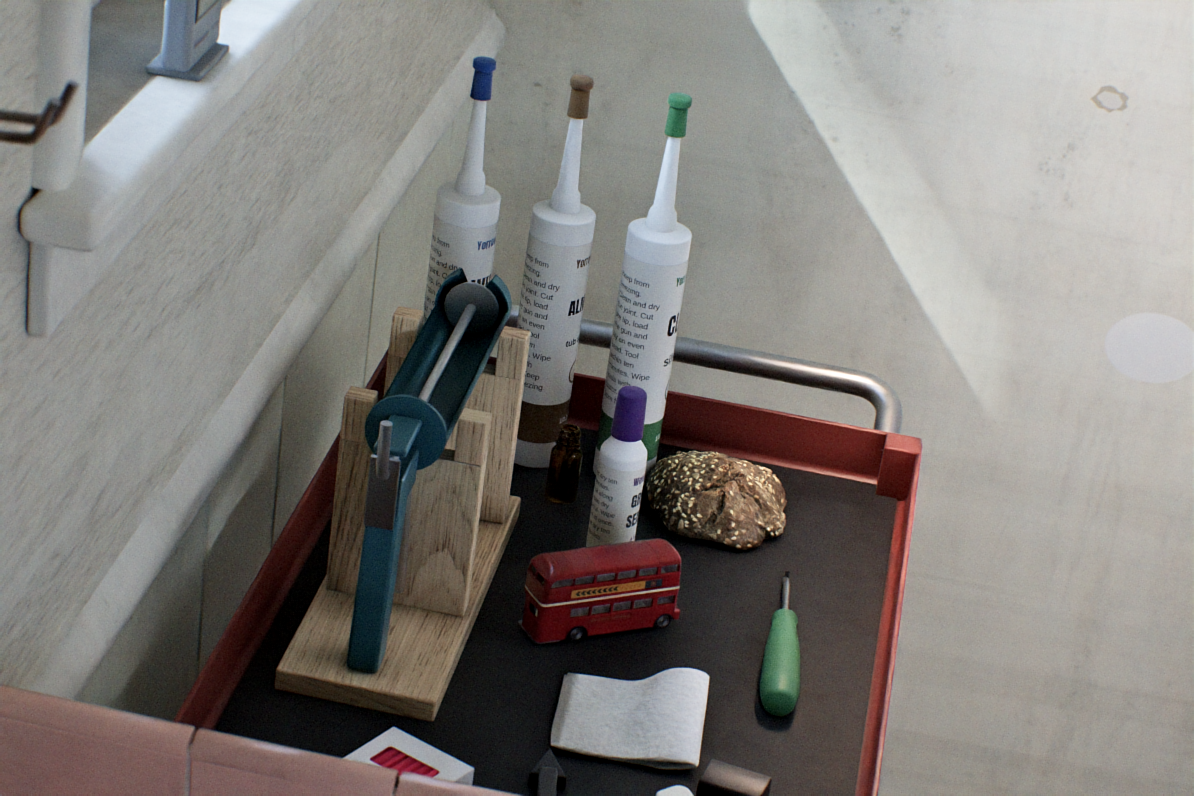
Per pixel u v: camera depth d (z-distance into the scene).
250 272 1.877
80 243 1.334
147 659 1.773
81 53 1.343
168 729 1.370
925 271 2.741
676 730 1.743
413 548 1.822
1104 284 2.713
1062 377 2.765
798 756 1.764
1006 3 2.604
